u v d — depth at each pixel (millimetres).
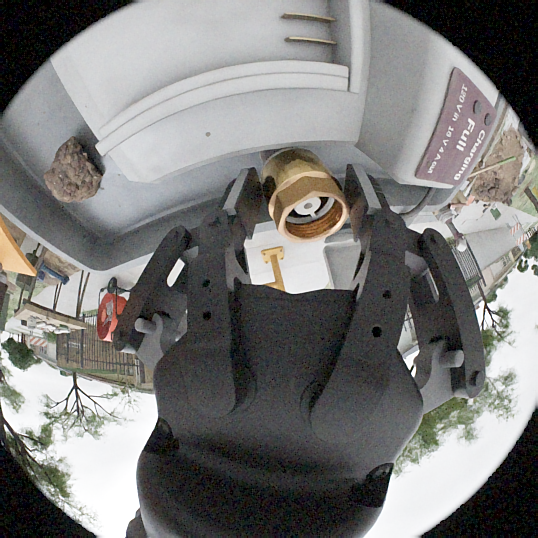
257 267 2041
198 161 64
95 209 112
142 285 58
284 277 2463
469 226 1597
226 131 53
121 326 52
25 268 117
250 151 67
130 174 66
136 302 55
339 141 61
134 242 145
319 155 116
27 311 345
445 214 544
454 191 88
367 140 52
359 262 61
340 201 67
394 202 120
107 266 140
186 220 142
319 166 67
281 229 82
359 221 59
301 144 65
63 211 87
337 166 127
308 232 95
